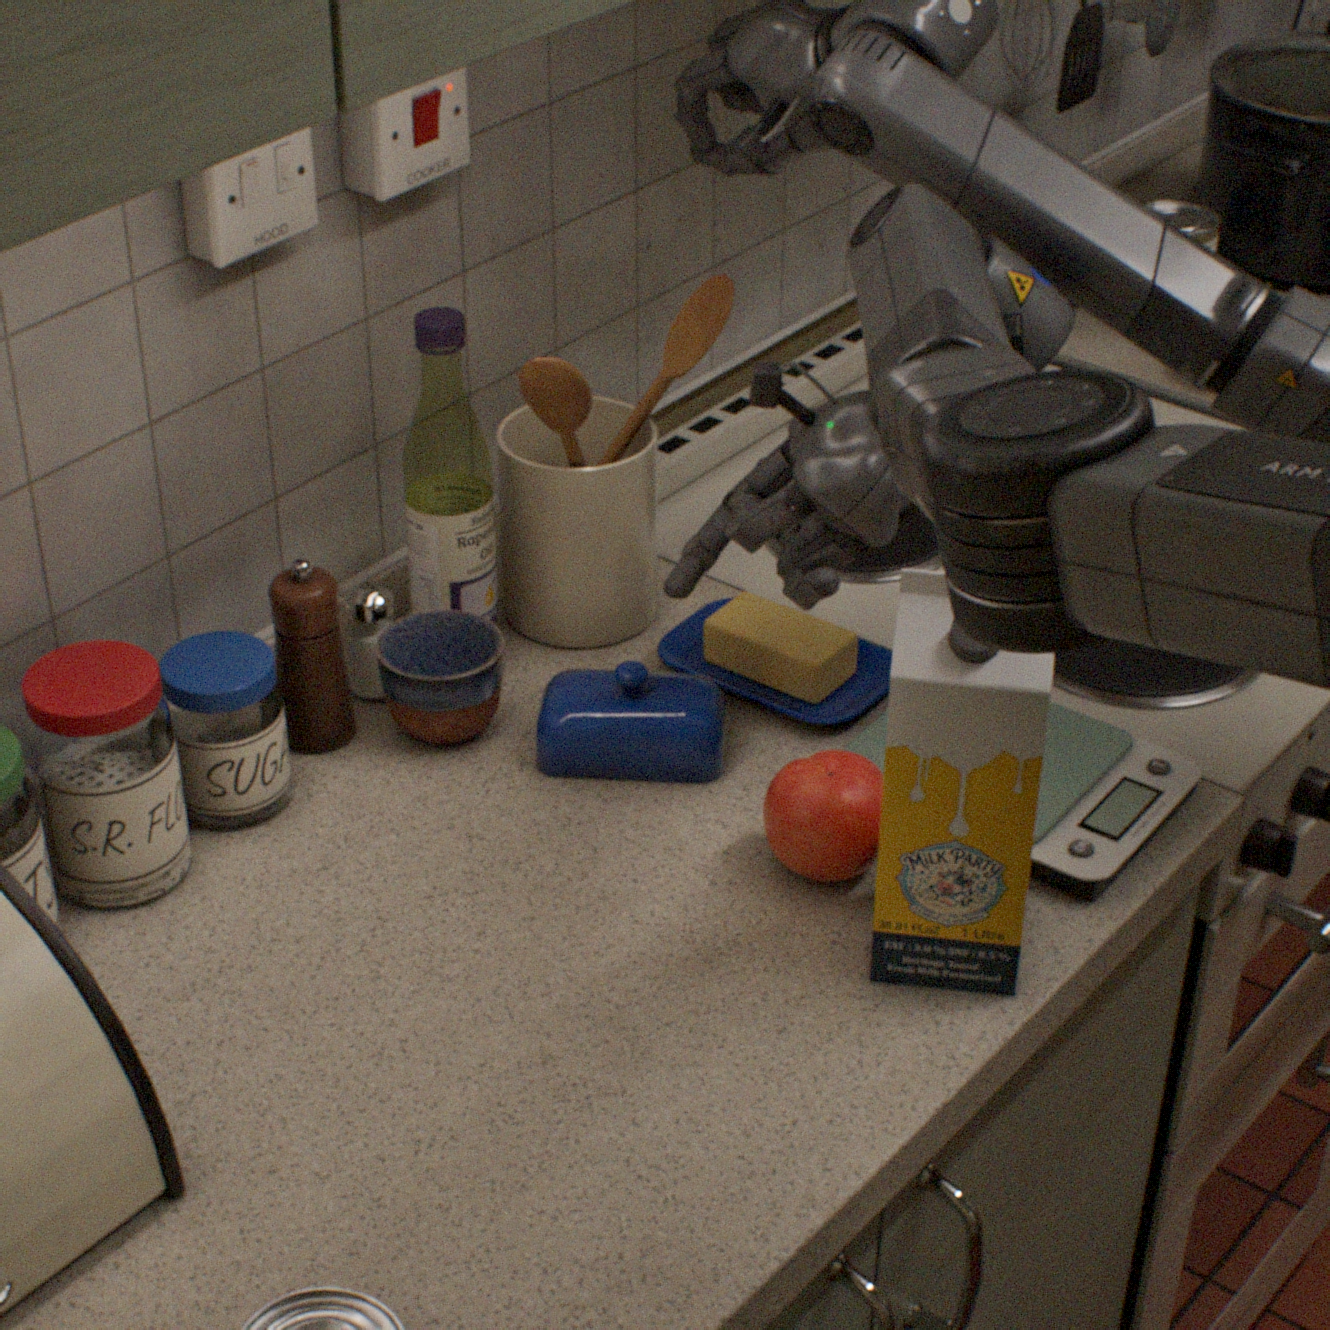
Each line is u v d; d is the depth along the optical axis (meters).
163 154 1.013
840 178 2.034
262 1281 1.225
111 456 1.481
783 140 1.644
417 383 1.691
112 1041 1.229
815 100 1.453
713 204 1.899
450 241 1.662
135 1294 1.217
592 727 1.572
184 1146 1.308
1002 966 1.391
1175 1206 1.840
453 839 1.538
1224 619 0.943
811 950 1.441
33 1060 1.200
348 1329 1.148
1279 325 1.405
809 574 1.488
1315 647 0.911
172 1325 1.200
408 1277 1.227
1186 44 2.478
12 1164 1.185
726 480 1.948
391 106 1.505
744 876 1.502
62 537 1.473
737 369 2.035
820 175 2.008
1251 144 2.154
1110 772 1.551
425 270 1.652
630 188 1.804
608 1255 1.238
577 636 1.715
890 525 1.469
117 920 1.473
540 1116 1.325
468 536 1.630
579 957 1.439
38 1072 1.200
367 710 1.662
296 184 1.472
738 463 1.972
